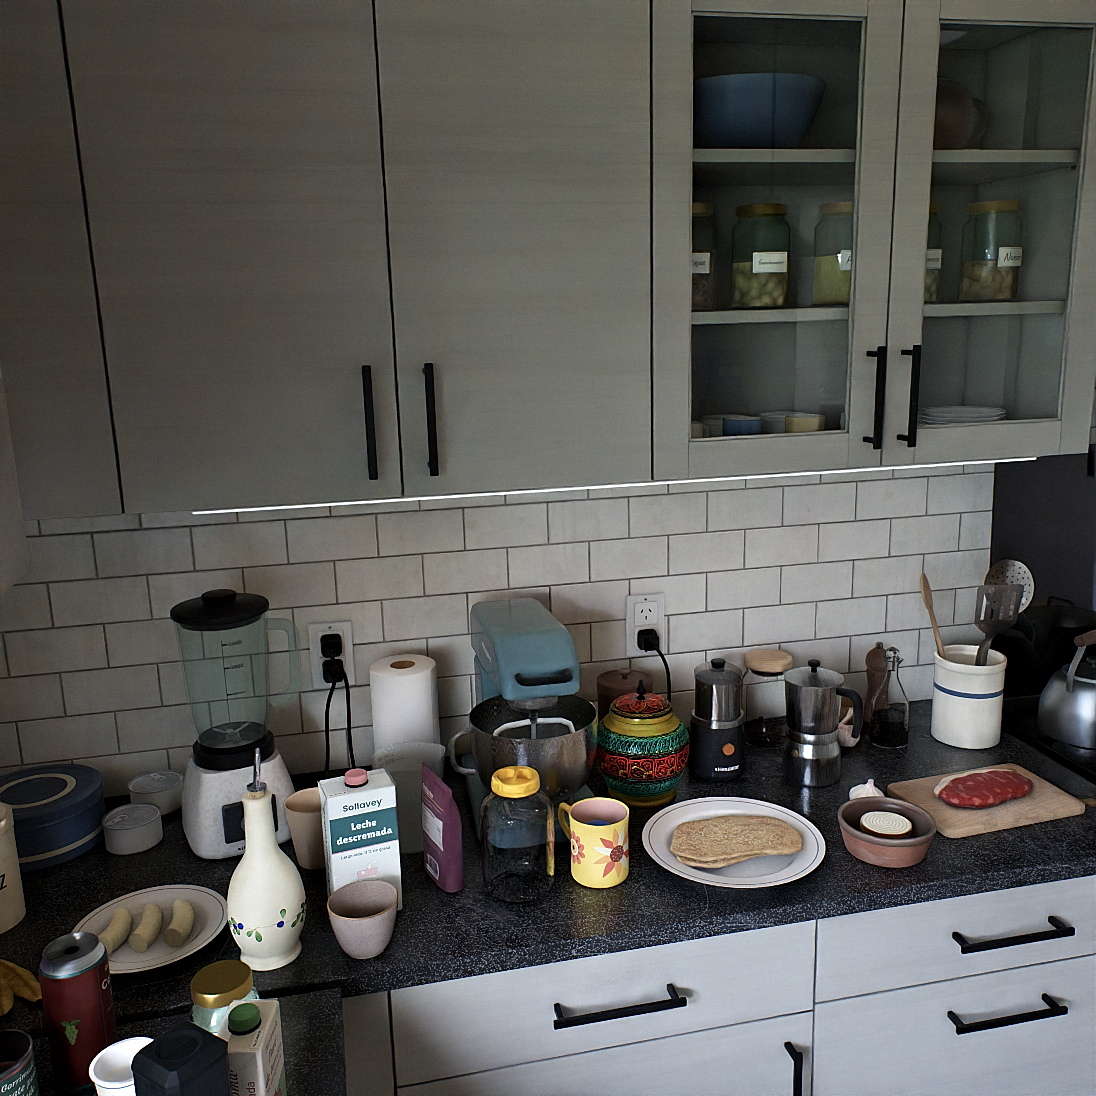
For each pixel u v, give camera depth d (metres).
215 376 1.370
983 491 2.060
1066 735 1.908
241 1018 1.014
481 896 1.460
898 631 2.087
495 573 1.867
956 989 1.547
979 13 1.500
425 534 1.822
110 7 1.254
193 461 1.386
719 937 1.432
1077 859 1.521
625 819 1.463
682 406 1.526
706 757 1.783
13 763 1.747
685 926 1.389
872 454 1.613
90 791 1.621
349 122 1.340
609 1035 1.425
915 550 2.054
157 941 1.364
